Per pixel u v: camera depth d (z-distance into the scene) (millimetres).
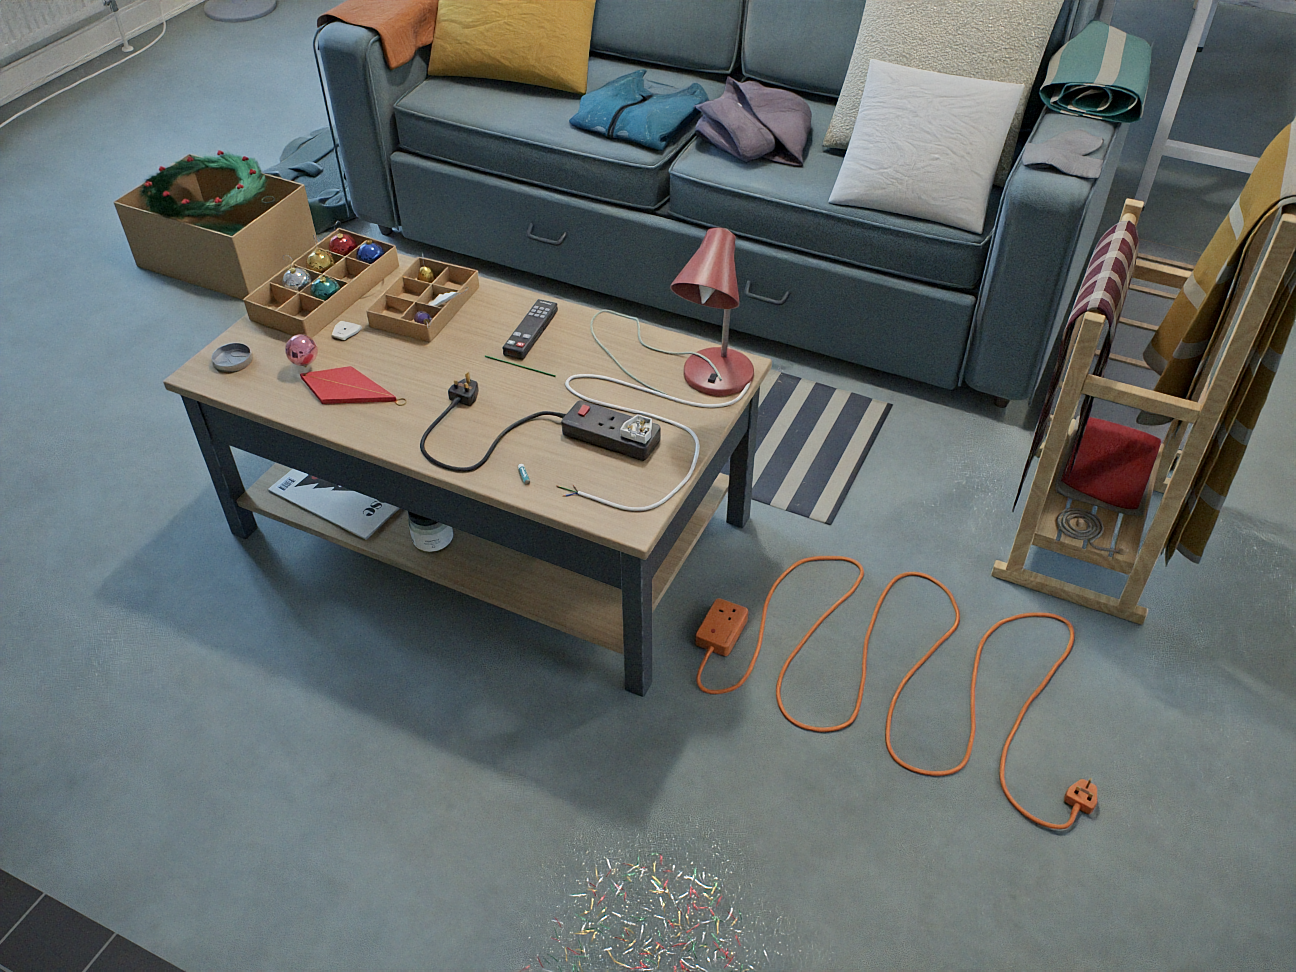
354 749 2062
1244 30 4291
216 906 1852
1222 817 1962
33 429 2687
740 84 2756
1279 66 4070
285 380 2148
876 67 2576
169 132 3732
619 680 2169
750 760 2044
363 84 2899
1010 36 2527
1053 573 2360
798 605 2300
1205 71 4042
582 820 1960
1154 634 2246
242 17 4354
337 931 1822
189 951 1799
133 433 2676
